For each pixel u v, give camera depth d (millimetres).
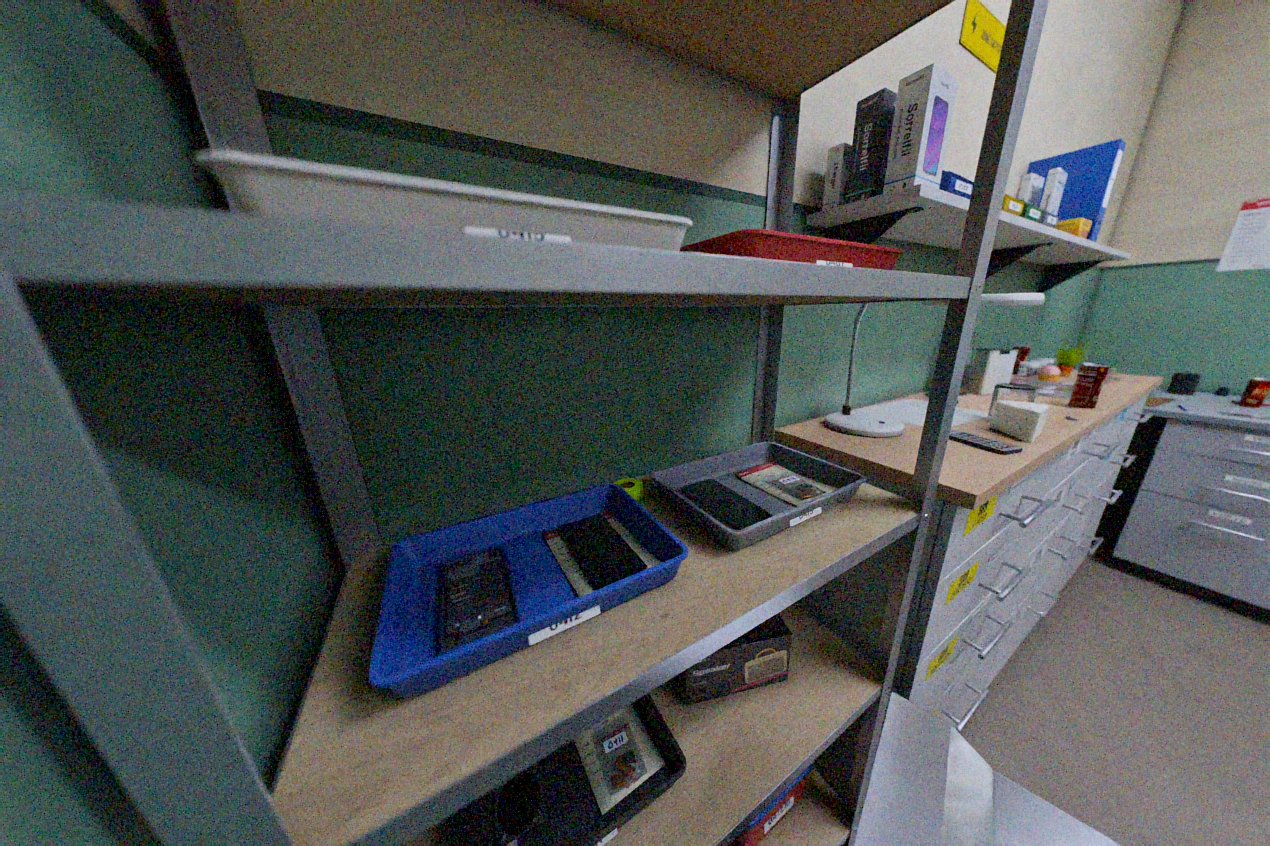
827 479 643
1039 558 1059
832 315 892
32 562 128
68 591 133
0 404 117
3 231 111
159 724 155
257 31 343
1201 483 1476
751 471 691
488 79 440
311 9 357
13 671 139
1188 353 1833
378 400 459
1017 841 350
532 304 501
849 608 772
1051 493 928
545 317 541
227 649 252
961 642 804
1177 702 1150
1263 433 1345
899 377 1138
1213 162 1694
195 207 313
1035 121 1203
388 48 390
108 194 225
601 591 354
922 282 398
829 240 401
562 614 342
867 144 661
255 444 336
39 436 122
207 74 332
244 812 180
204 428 271
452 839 445
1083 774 977
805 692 649
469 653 302
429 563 453
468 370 504
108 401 199
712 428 772
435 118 423
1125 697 1167
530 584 416
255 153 357
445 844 469
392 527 502
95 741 146
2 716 134
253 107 350
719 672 625
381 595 407
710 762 550
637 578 373
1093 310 2073
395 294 253
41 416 121
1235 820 884
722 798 509
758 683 655
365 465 468
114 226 121
